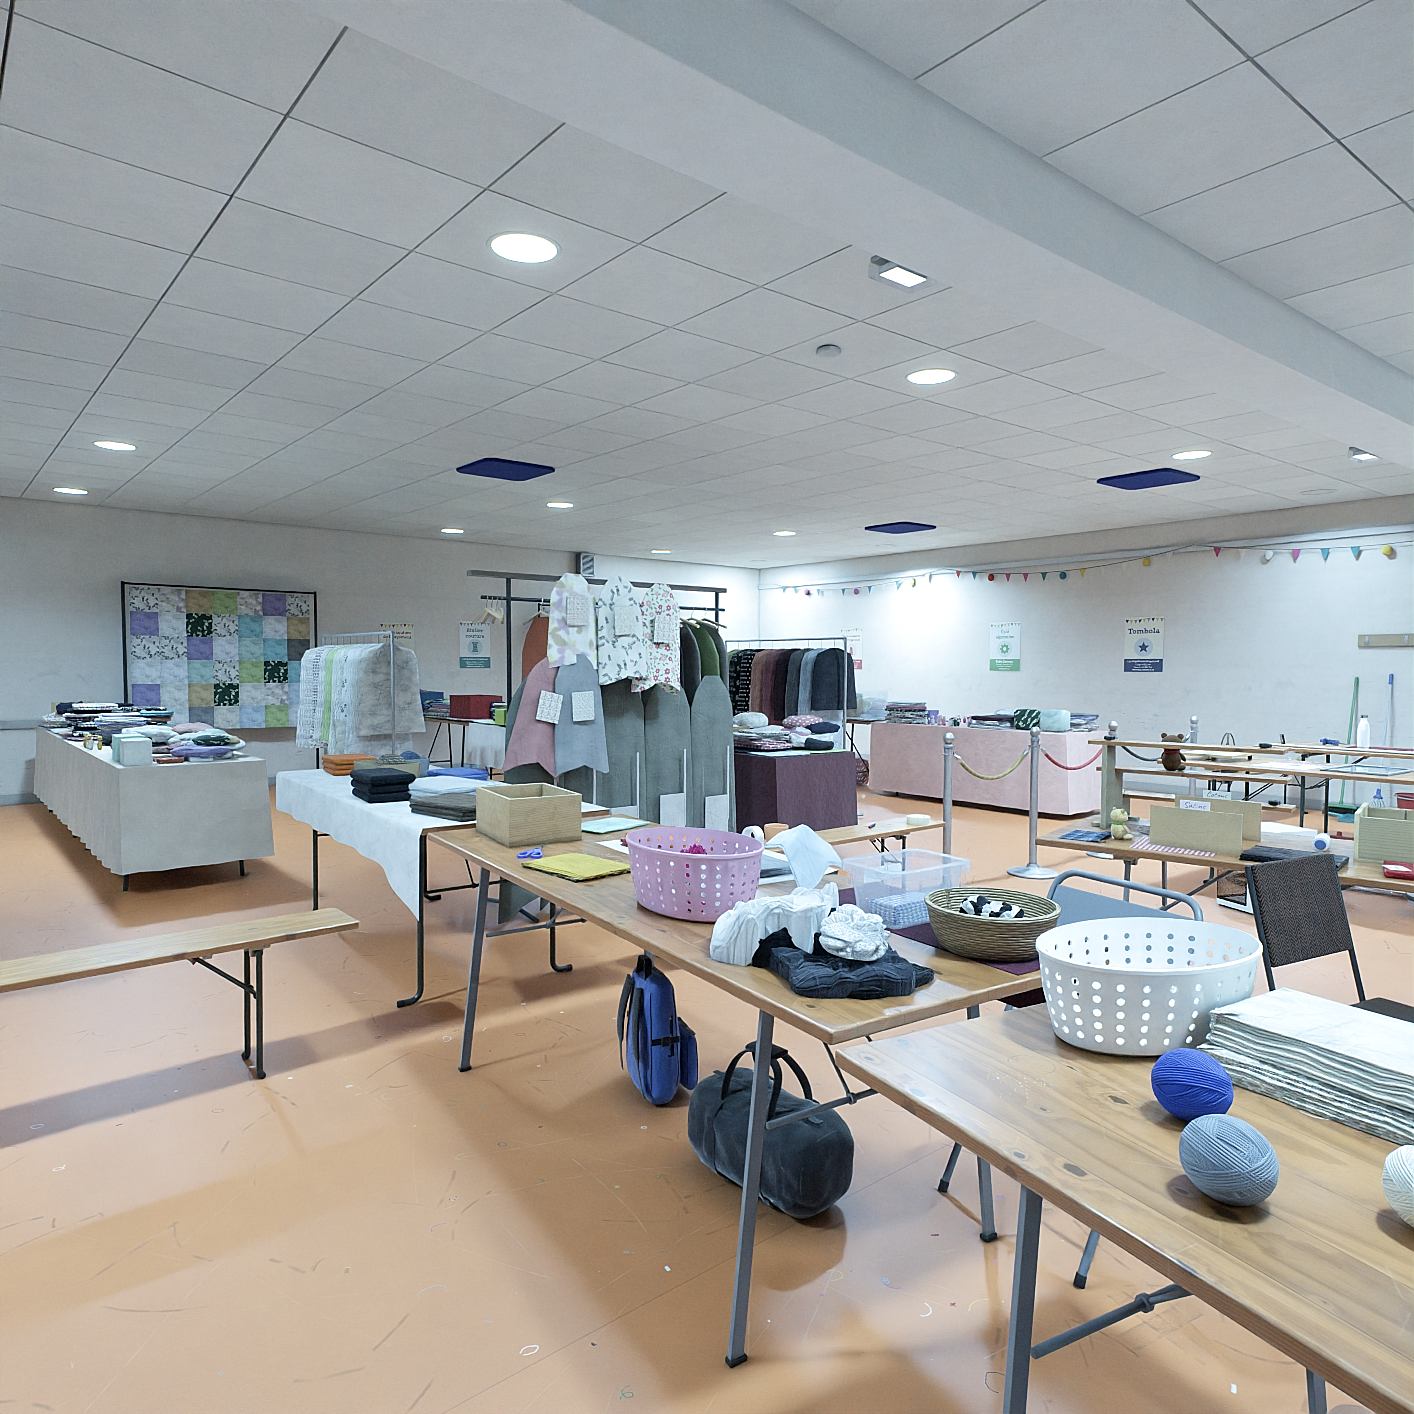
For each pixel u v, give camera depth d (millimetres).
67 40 2421
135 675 9551
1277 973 4305
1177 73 2508
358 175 3019
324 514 9860
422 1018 3680
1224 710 9788
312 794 4674
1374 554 8787
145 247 3575
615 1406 1790
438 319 4251
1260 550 9499
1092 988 1482
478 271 3724
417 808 3806
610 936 4771
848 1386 1841
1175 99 2619
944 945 2027
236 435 6470
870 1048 1520
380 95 2602
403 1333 1980
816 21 2290
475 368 4934
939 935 2029
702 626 5896
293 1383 1854
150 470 7707
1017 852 6973
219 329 4423
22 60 2507
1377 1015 1459
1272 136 2808
